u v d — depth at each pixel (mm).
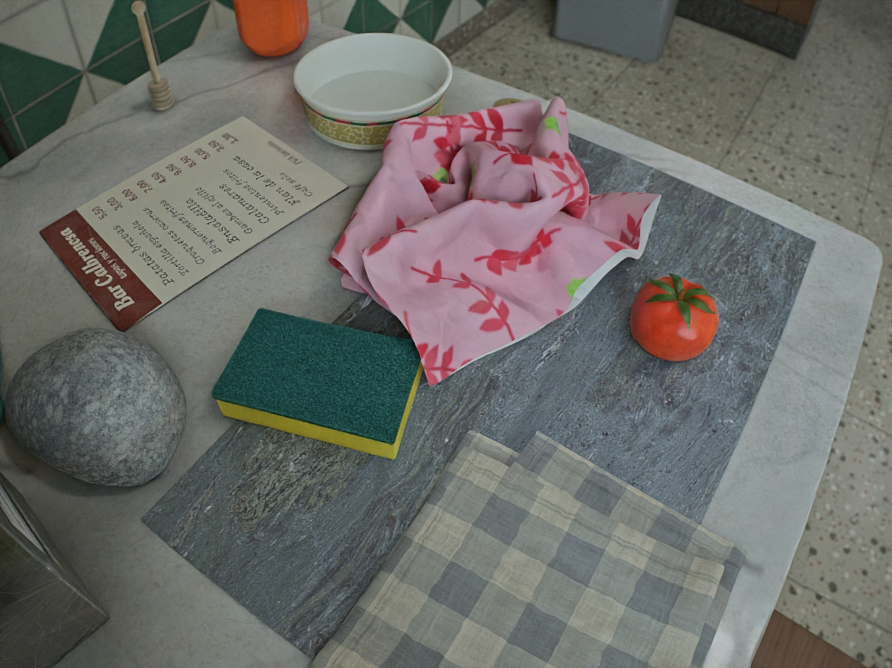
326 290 491
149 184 564
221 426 421
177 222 534
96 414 360
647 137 1846
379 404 404
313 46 710
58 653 322
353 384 412
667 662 324
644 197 507
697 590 345
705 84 2037
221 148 594
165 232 527
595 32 2091
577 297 480
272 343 431
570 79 2026
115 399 363
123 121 630
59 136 619
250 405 403
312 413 400
